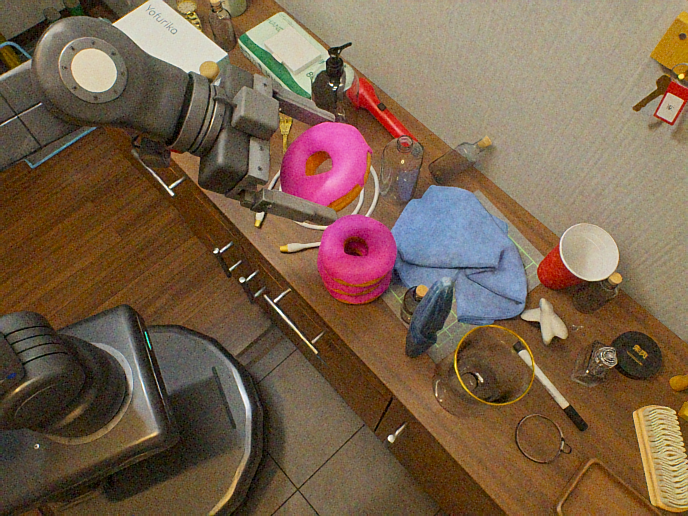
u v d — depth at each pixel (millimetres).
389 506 1450
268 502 1454
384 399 899
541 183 801
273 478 1478
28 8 2016
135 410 870
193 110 429
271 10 1027
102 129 1949
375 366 752
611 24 552
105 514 1218
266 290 1159
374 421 1200
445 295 515
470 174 879
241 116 441
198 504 1226
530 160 786
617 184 687
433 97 868
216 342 1384
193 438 1284
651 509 662
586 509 675
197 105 430
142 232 1782
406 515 1441
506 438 714
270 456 1501
